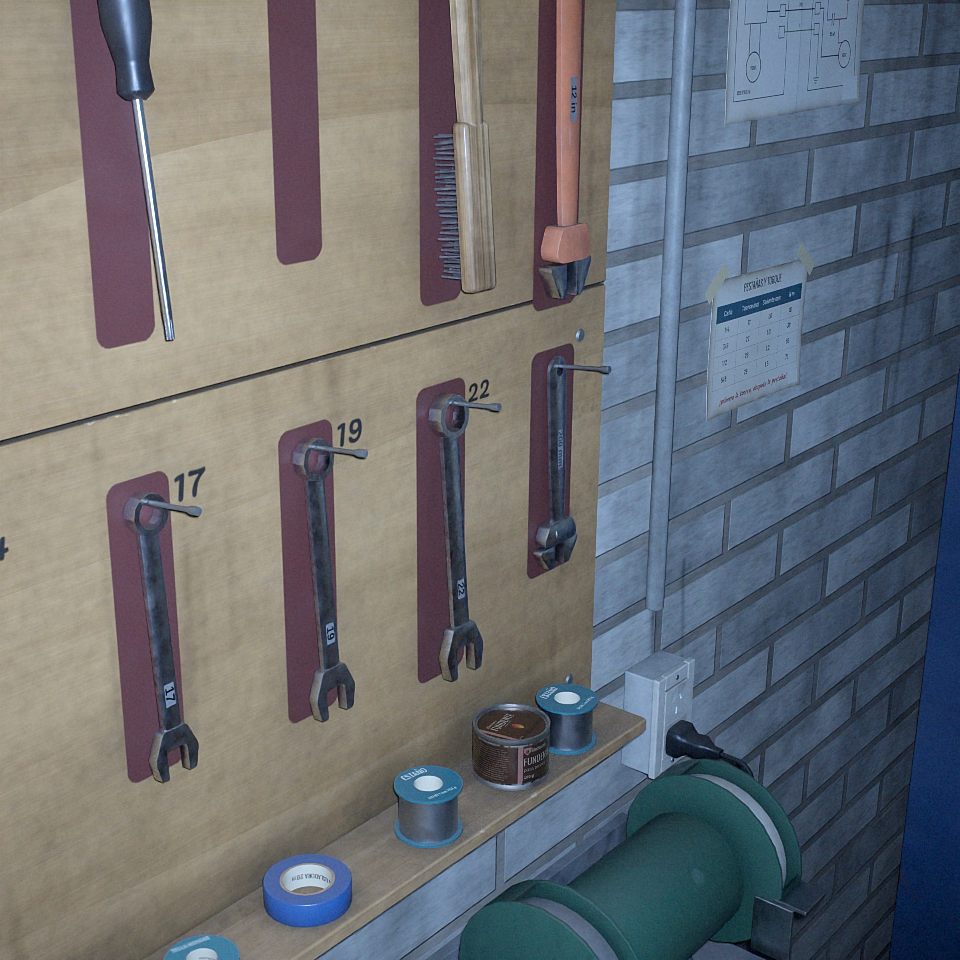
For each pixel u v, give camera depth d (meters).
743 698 1.762
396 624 1.173
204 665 1.014
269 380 1.004
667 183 1.370
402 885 1.111
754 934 1.373
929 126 1.833
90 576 0.919
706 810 1.376
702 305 1.483
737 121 1.456
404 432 1.129
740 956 1.477
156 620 0.950
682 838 1.329
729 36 1.412
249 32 0.926
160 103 0.883
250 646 1.046
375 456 1.109
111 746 0.963
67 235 0.852
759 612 1.746
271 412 1.012
